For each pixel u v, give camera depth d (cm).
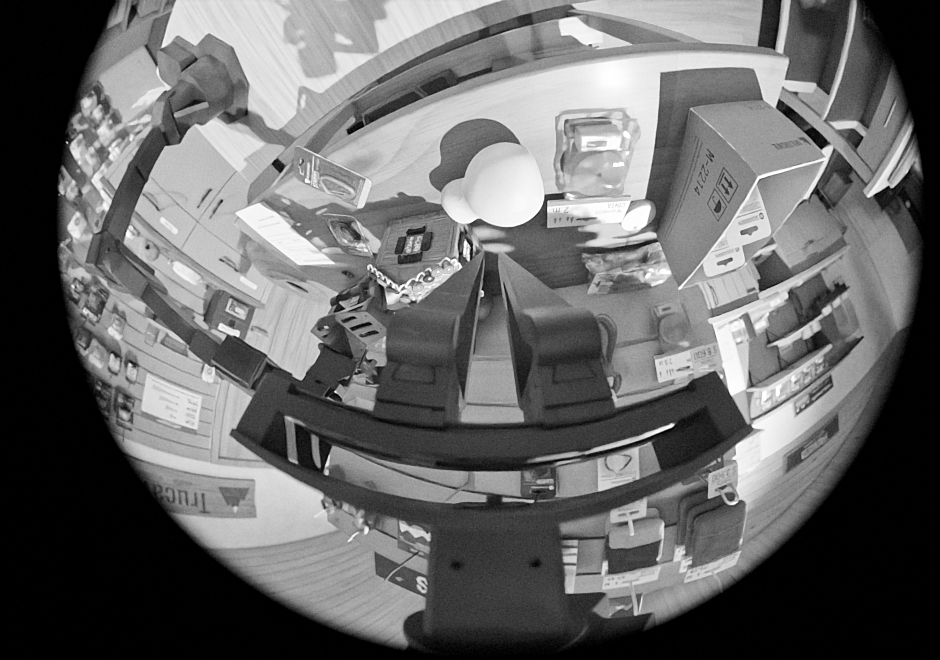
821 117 27.9
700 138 16.5
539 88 17.5
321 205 29.4
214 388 59.9
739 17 42.8
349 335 23.5
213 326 61.2
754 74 11.7
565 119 19.7
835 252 61.7
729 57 11.6
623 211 27.5
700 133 16.3
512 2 22.4
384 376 5.1
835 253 60.3
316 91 30.4
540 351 5.6
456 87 19.5
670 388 29.2
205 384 55.2
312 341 152.2
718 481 10.0
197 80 15.9
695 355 23.6
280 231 35.3
